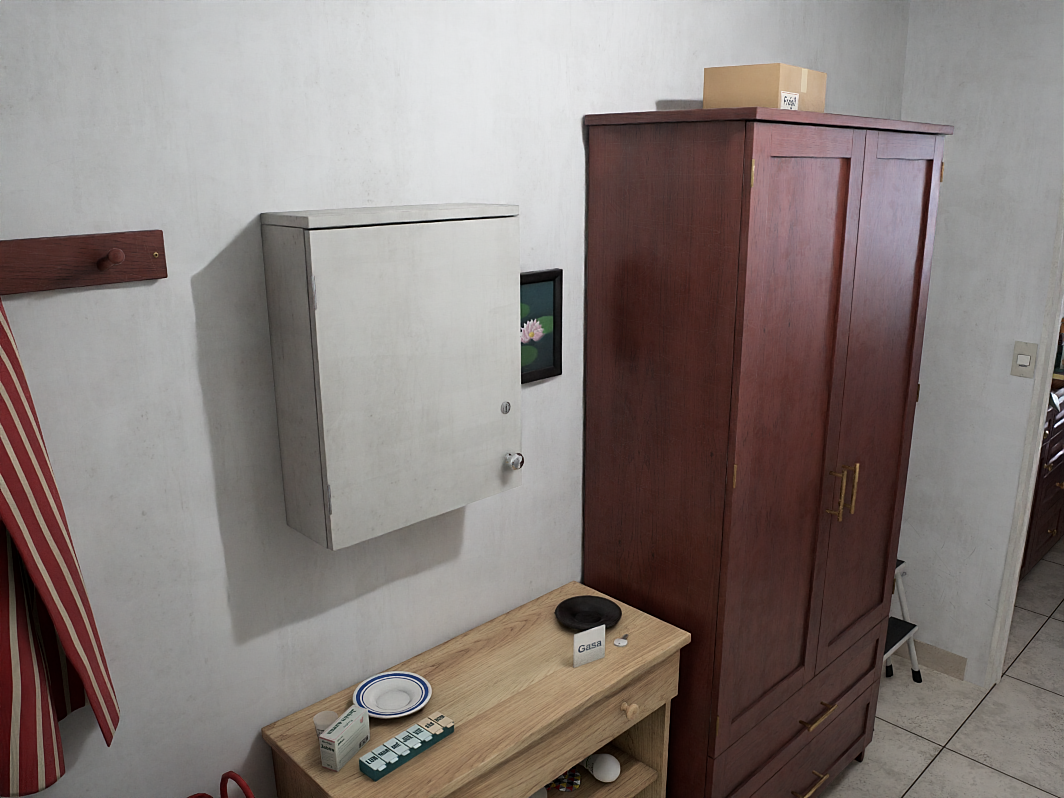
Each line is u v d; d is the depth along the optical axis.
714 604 1.796
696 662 1.863
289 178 1.358
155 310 1.249
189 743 1.421
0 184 1.075
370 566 1.623
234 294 1.331
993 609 2.925
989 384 2.798
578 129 1.788
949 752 2.667
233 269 1.322
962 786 2.514
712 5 2.022
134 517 1.285
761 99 1.698
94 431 1.220
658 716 1.883
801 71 1.736
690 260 1.674
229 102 1.266
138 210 1.204
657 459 1.833
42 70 1.083
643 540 1.908
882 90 2.709
